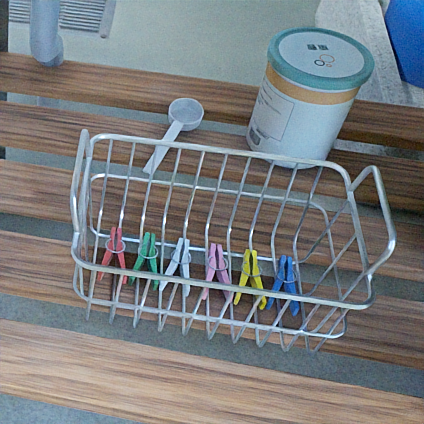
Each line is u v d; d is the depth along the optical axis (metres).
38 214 0.696
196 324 0.607
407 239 0.668
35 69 0.853
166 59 1.194
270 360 0.784
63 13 1.299
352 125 0.787
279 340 0.598
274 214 0.688
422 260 0.650
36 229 0.917
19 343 0.580
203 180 0.986
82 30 1.264
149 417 0.541
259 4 1.327
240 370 0.566
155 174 0.994
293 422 0.535
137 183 0.716
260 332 0.596
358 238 0.544
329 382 0.559
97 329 0.809
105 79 0.841
